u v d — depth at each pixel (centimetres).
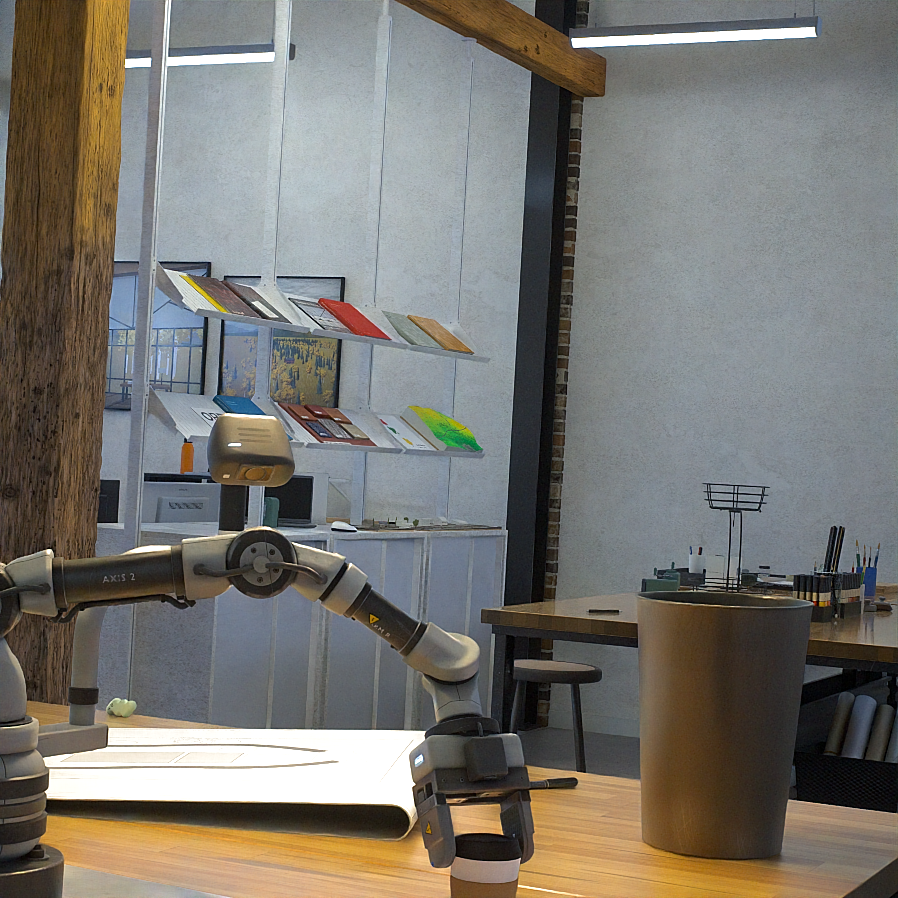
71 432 633.5
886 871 228.1
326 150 1120.2
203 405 725.5
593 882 209.6
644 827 232.5
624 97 1041.6
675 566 1021.7
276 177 764.6
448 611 850.6
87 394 639.9
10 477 636.7
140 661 690.1
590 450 1044.3
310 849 218.6
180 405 709.6
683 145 1026.4
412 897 197.6
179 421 694.3
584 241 1049.2
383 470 1098.3
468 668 180.3
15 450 636.6
